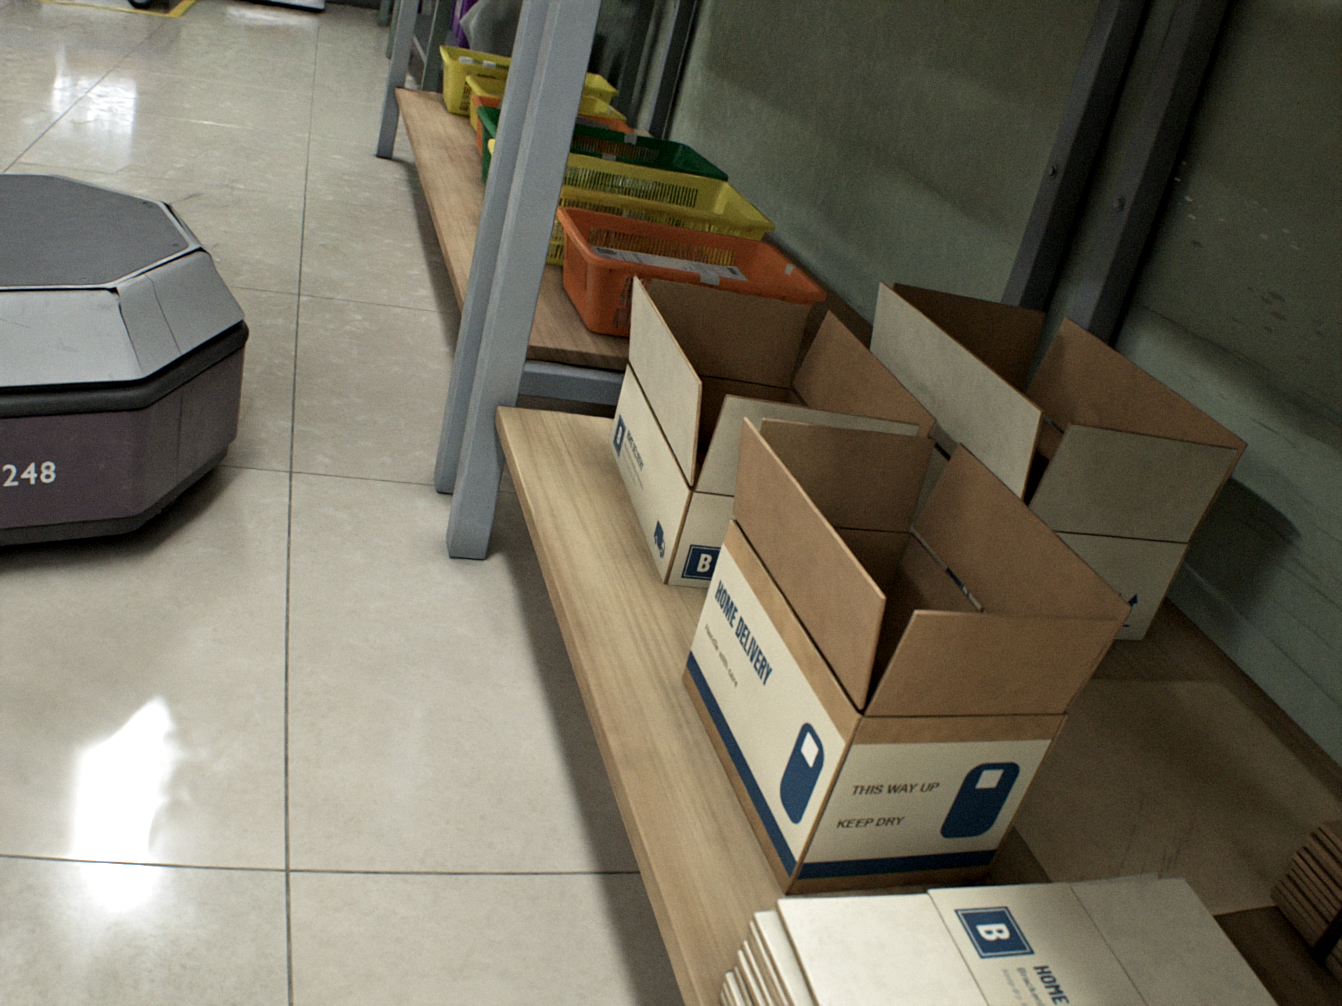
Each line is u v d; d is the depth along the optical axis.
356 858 0.811
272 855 0.791
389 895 0.787
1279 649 1.036
